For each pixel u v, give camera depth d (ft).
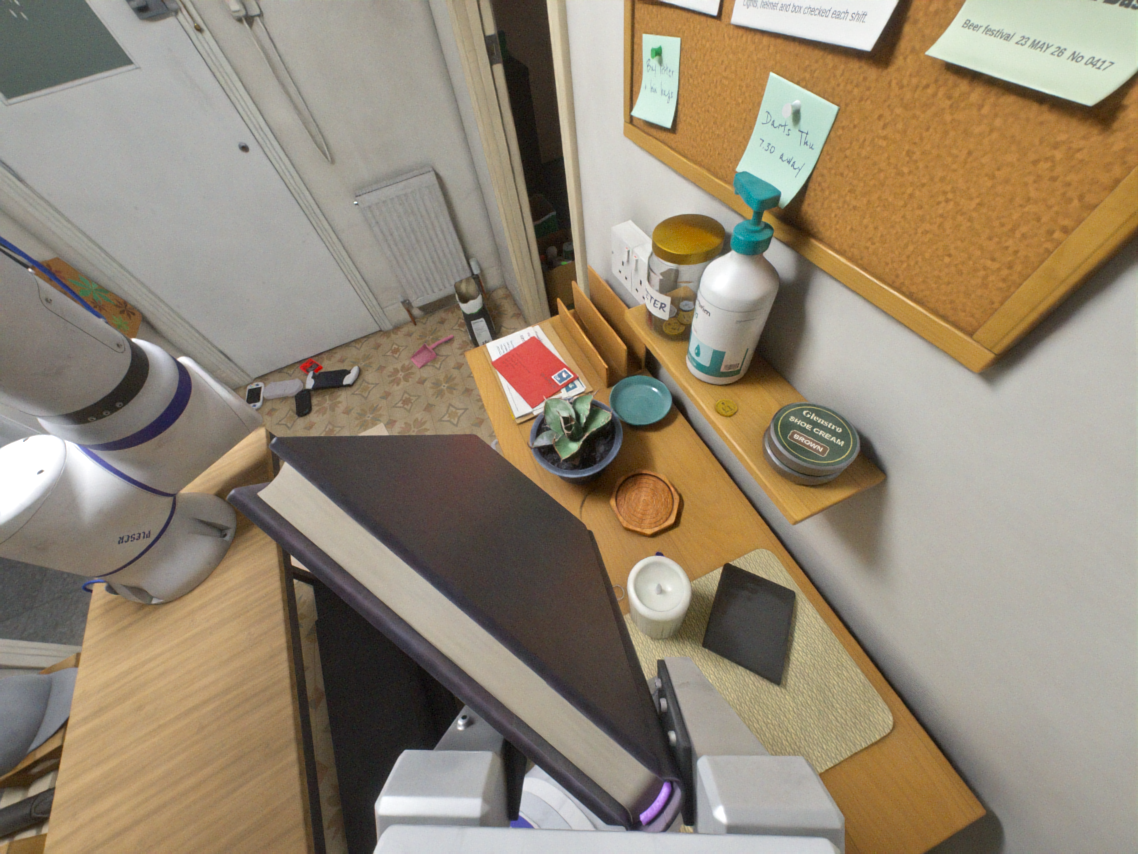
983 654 1.179
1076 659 0.950
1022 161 0.693
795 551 1.912
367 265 6.678
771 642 1.610
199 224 5.435
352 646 3.727
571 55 2.076
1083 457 0.796
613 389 2.414
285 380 7.256
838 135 0.960
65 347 1.411
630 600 1.535
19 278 1.284
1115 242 0.622
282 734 1.831
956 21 0.696
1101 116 0.599
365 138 5.446
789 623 1.639
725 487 2.056
